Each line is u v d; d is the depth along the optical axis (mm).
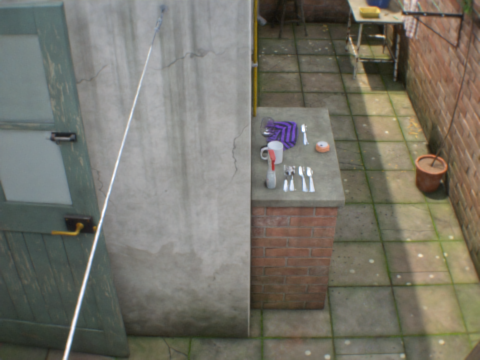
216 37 2262
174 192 2728
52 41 2094
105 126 2521
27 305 3063
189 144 2566
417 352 3223
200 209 2785
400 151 4782
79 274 2858
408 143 4874
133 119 2497
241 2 2172
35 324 3141
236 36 2257
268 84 5682
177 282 3093
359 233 4024
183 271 3041
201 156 2602
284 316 3471
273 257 3248
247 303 3177
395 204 4257
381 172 4562
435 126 4631
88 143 2577
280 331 3383
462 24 3926
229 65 2333
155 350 3284
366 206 4246
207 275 3053
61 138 2332
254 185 3069
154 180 2690
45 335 3193
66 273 2865
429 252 3859
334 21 6848
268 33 6632
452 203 4214
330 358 3220
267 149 3187
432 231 4020
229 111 2461
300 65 5994
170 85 2395
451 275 3685
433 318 3414
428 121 4830
